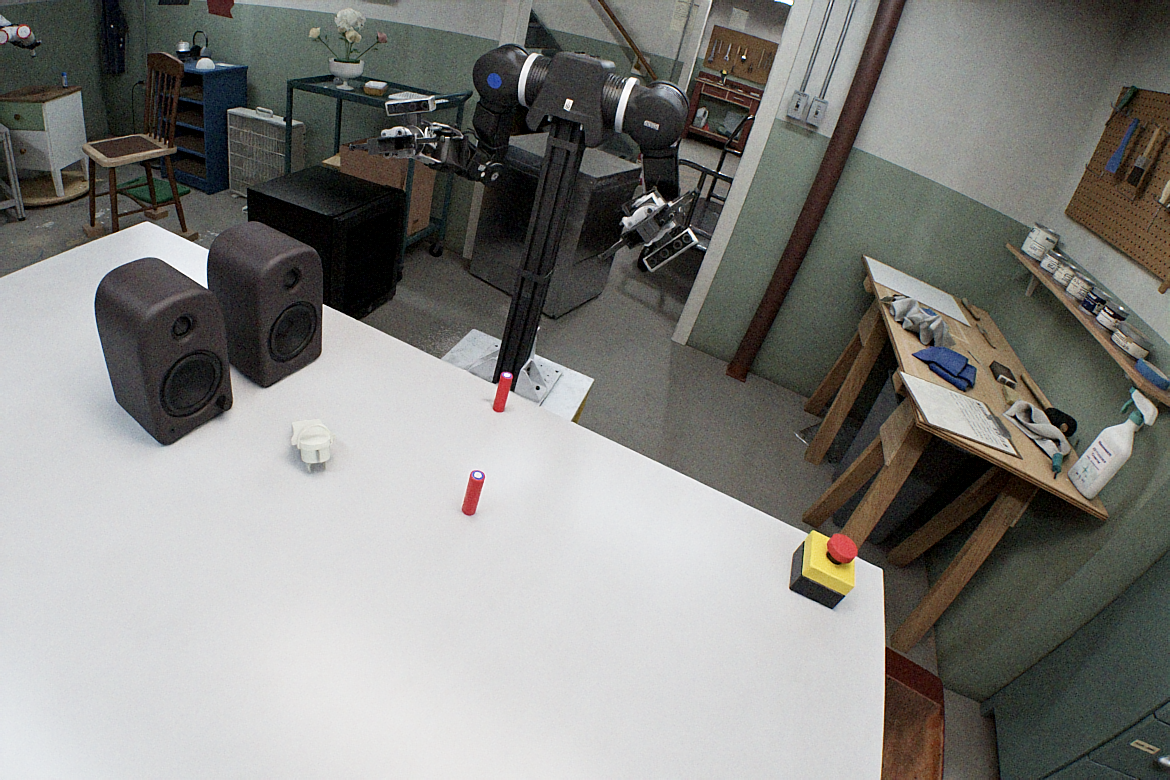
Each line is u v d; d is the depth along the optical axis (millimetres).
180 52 3026
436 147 1048
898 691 1162
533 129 1012
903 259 1956
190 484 659
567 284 2524
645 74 4558
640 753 472
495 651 548
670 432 2092
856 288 2113
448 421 825
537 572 635
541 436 827
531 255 1169
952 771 1056
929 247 1878
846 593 603
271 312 754
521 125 4983
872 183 1901
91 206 2641
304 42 2896
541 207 1116
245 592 559
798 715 508
